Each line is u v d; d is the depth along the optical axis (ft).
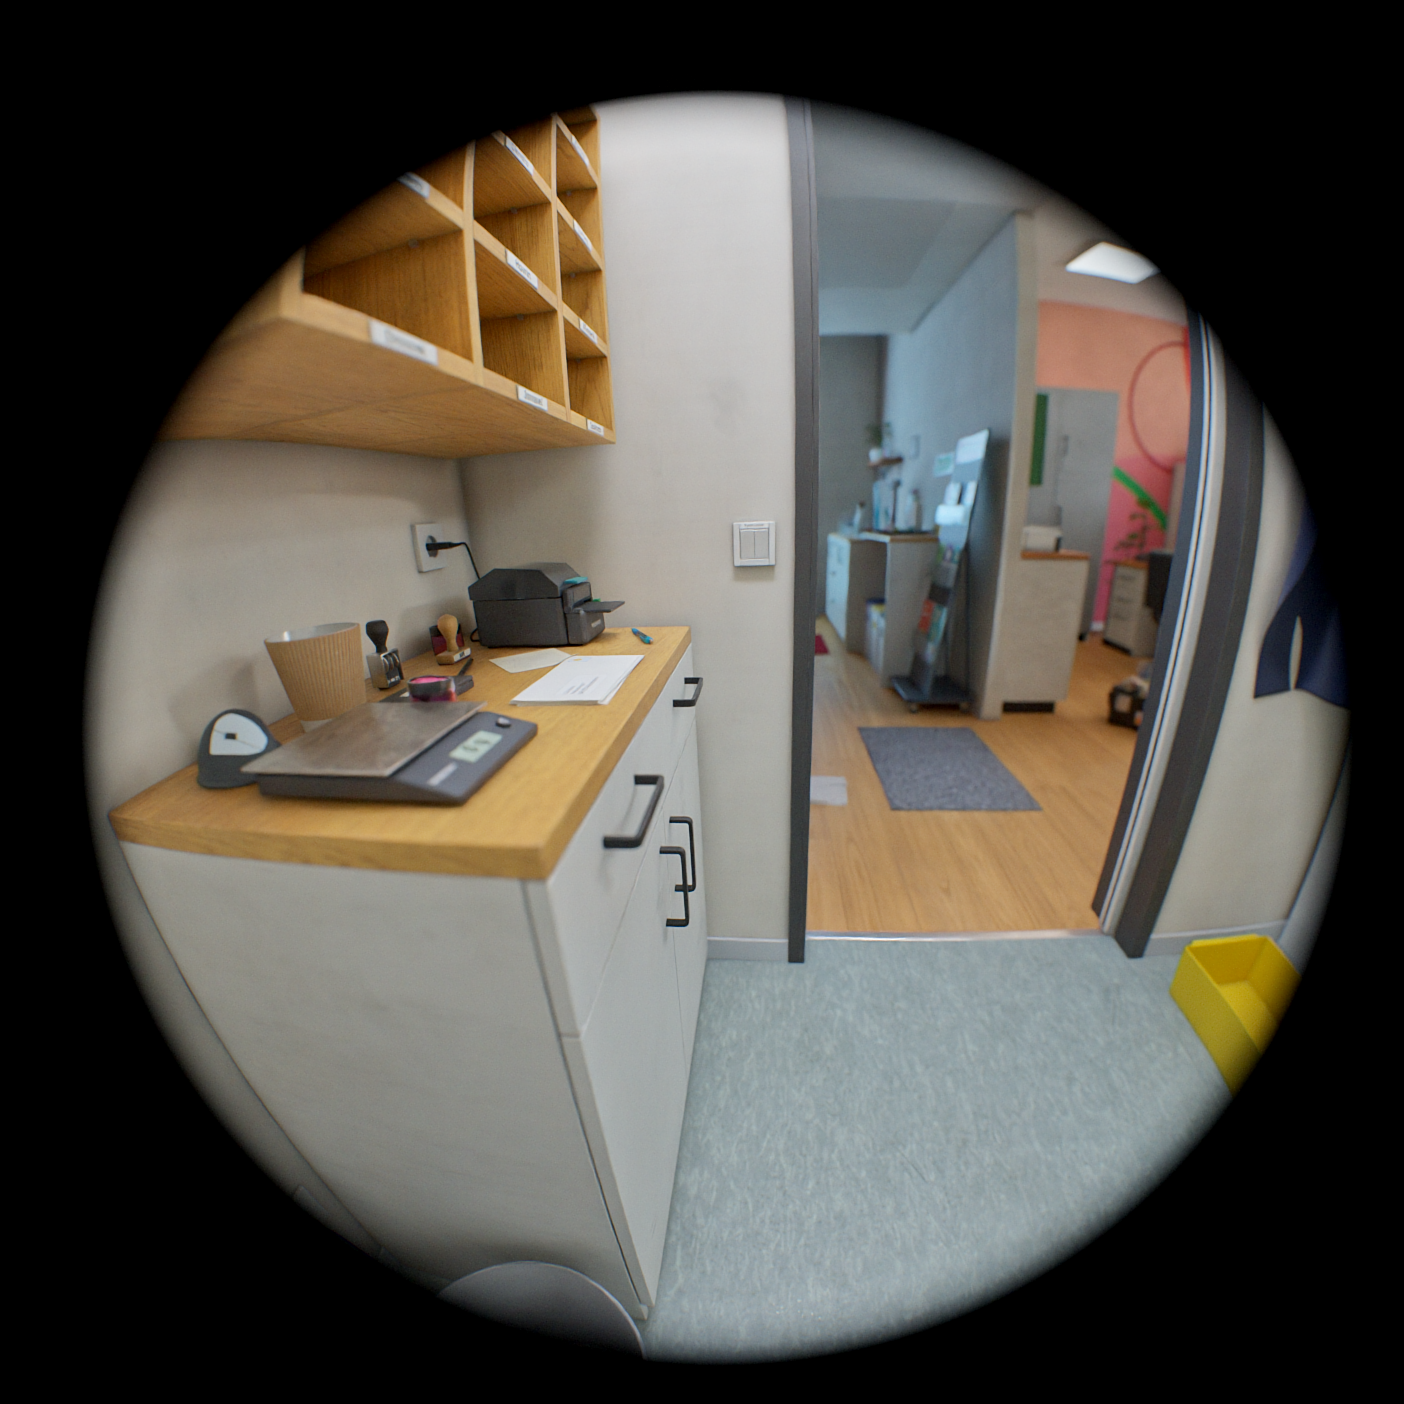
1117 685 9.355
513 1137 1.667
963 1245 2.551
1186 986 3.776
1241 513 3.109
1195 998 3.650
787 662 3.769
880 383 17.702
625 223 2.875
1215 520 3.374
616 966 1.810
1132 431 14.848
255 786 1.526
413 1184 1.907
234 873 1.355
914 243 8.478
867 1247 2.616
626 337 3.119
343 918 1.364
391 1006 1.476
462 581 3.572
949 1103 3.400
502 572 2.972
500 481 3.489
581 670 2.531
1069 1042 3.728
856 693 11.586
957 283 9.808
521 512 3.553
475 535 3.631
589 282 2.844
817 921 5.172
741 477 3.366
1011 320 7.701
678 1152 3.202
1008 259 7.453
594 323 2.925
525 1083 1.543
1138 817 4.278
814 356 3.045
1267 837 3.922
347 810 1.381
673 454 3.349
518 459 3.430
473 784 1.429
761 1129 3.330
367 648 2.677
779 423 3.233
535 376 2.335
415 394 1.641
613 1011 1.763
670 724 2.832
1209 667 3.544
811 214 2.755
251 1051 1.692
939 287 10.382
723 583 3.612
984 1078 3.545
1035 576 9.166
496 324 2.260
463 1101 1.618
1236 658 3.416
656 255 2.935
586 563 3.641
